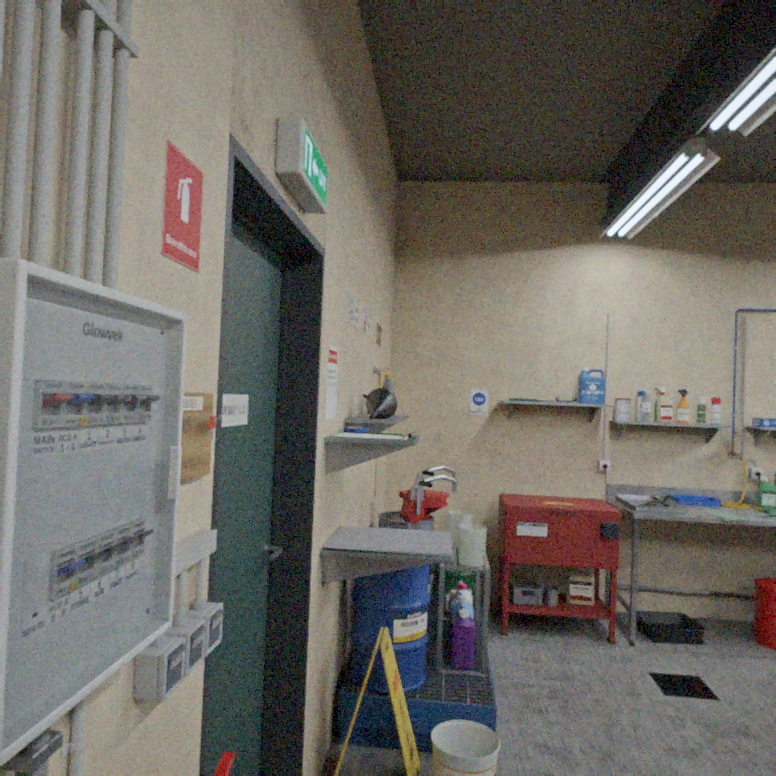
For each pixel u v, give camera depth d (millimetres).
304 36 1837
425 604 2874
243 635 1938
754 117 2682
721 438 4678
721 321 4703
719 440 4679
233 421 1771
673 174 3461
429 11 2788
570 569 4384
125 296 673
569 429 4793
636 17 2771
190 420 1077
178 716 1122
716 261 4721
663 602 4684
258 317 1966
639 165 4021
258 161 1455
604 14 2759
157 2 945
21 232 612
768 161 4296
